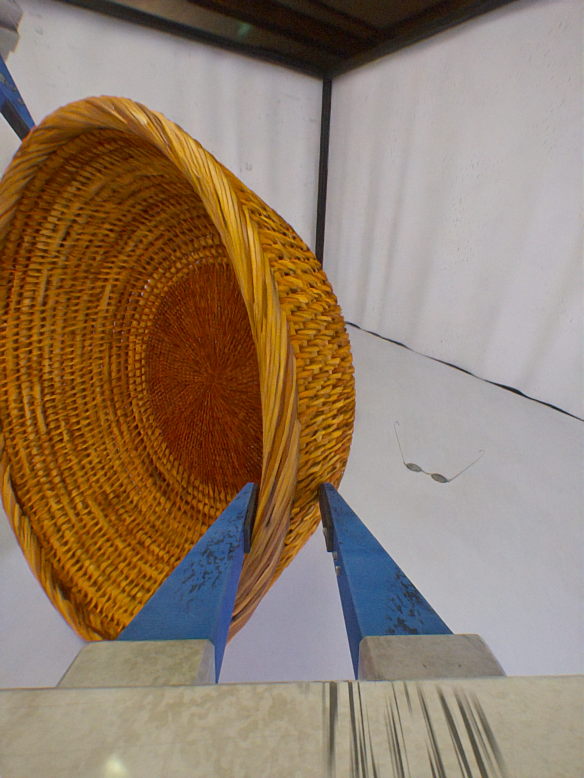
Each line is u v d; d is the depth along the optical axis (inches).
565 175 24.43
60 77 27.77
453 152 30.29
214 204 4.29
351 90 37.95
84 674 2.23
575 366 27.03
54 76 27.62
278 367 4.06
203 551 3.71
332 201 45.51
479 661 2.36
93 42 28.00
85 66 28.22
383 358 37.37
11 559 15.27
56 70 27.51
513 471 21.48
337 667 12.02
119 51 29.10
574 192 24.41
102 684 2.17
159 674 2.24
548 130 24.53
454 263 33.05
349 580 3.28
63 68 27.61
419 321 37.89
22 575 14.63
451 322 35.06
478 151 28.73
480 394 30.55
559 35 22.85
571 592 14.66
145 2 117.77
